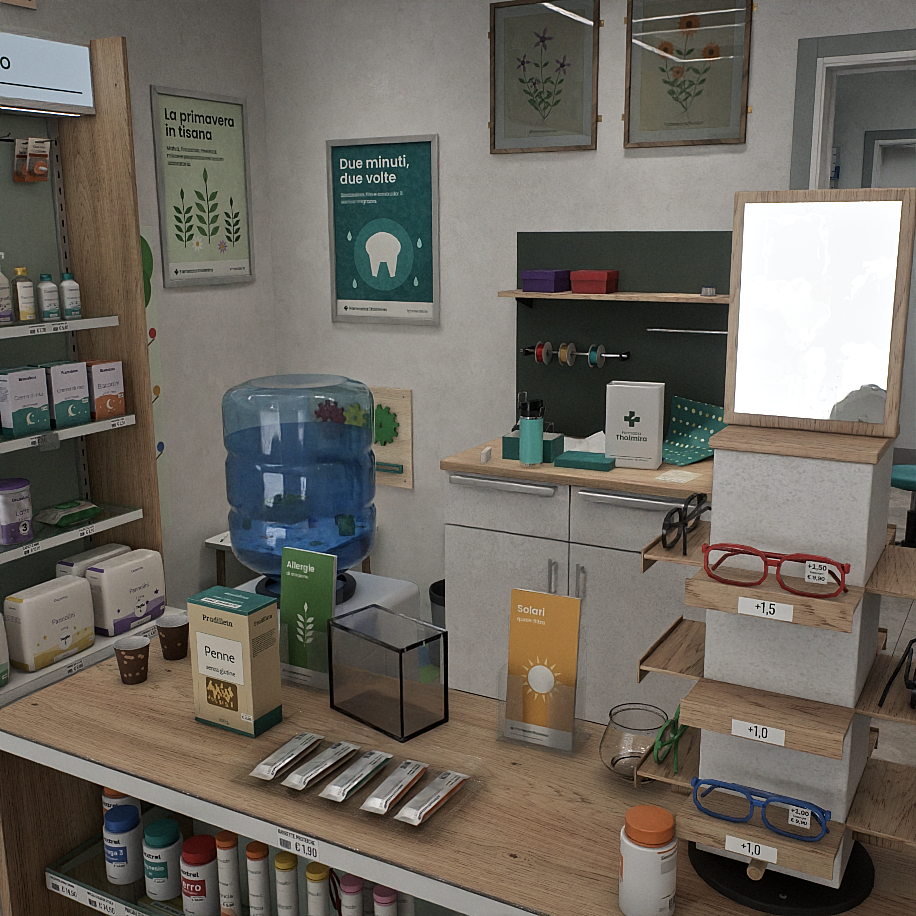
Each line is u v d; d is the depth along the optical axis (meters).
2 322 2.930
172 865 1.538
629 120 3.444
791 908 1.075
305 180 4.133
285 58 4.068
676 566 3.075
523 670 1.430
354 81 3.936
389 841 1.213
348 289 4.128
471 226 3.813
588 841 1.210
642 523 3.101
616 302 3.574
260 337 4.277
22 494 2.995
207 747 1.435
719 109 3.299
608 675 3.257
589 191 3.568
